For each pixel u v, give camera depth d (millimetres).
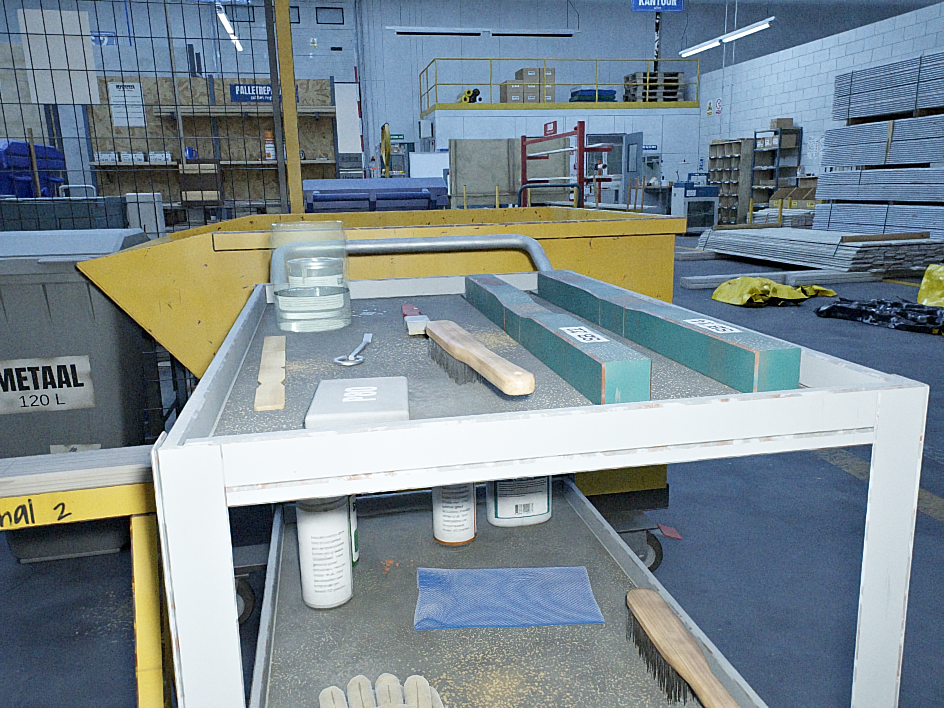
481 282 1047
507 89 17635
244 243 1600
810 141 14304
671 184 14784
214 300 1634
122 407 2162
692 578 2024
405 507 1276
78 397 2094
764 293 6271
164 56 5343
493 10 19397
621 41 20200
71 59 2472
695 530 2298
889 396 523
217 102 5307
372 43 18988
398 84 19307
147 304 1609
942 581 1996
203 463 440
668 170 18370
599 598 998
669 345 743
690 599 1925
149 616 832
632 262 1805
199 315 1634
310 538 963
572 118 17649
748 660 1682
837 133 10212
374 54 19049
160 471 436
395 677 817
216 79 5276
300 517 965
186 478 440
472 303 1095
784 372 605
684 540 2236
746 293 6184
